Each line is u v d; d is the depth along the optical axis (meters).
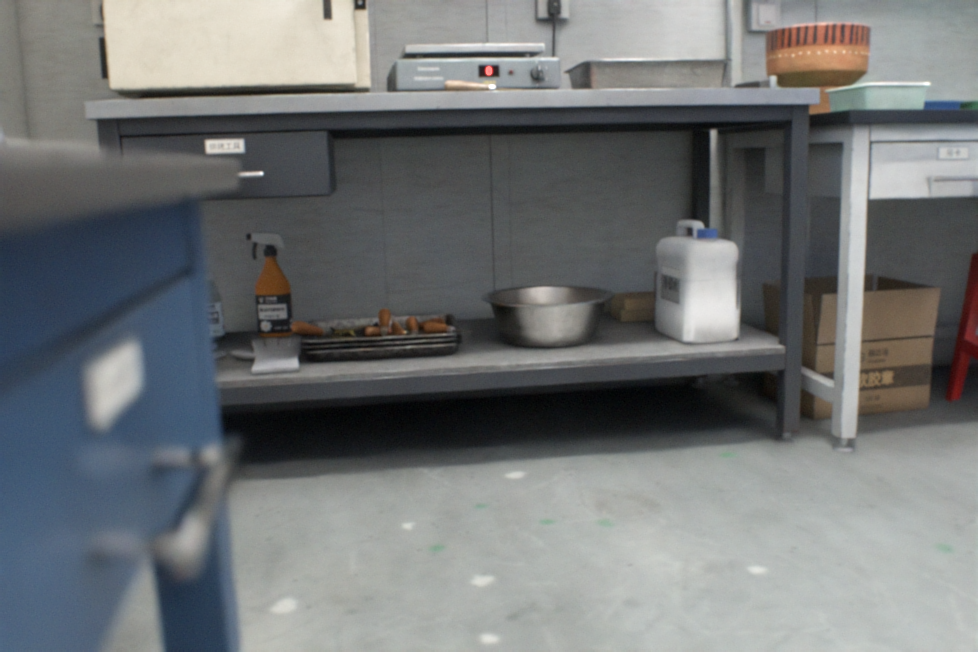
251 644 1.218
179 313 0.532
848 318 1.889
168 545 0.341
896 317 2.177
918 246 2.630
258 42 1.738
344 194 2.354
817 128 1.964
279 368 1.844
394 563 1.465
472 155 2.386
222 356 2.023
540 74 1.866
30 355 0.296
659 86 1.913
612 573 1.406
